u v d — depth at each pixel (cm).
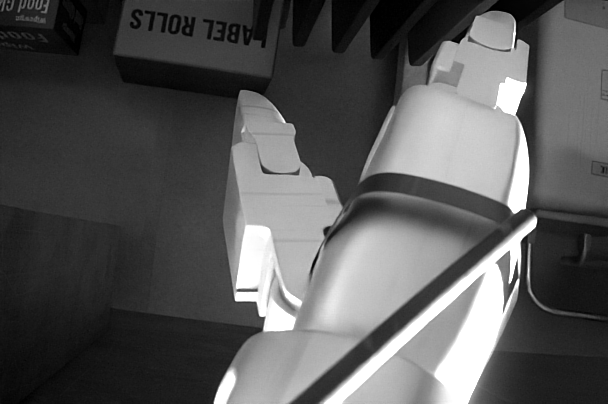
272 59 82.4
